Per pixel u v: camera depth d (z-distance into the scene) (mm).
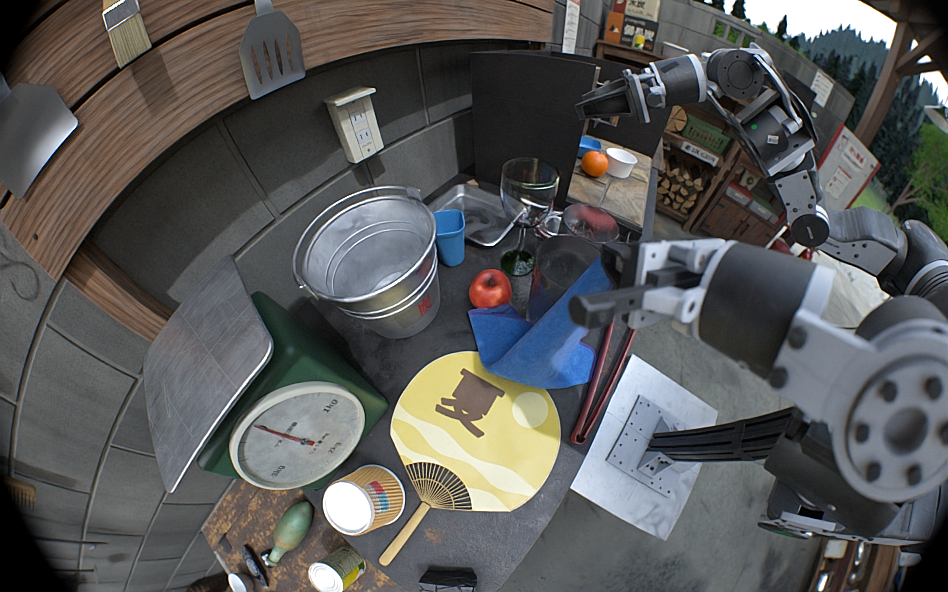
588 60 591
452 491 238
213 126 162
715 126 1208
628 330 372
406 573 162
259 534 229
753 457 191
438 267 465
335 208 410
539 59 337
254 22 92
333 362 256
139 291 119
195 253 204
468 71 505
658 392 575
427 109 480
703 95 151
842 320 915
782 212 1046
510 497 232
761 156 144
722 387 916
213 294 155
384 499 195
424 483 245
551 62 331
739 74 112
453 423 295
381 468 249
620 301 90
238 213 250
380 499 189
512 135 496
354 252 367
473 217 548
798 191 125
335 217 313
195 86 93
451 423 295
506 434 285
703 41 834
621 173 580
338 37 193
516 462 261
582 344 360
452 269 461
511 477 249
